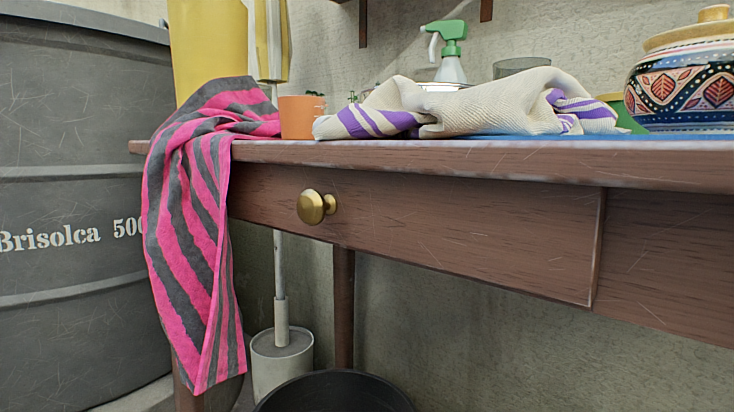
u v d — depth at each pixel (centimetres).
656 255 21.2
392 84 35.9
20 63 66.9
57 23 68.3
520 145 21.6
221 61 57.8
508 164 22.2
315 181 37.0
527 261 24.1
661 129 36.8
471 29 79.3
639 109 37.1
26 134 69.1
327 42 107.9
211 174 46.8
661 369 63.6
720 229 19.3
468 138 29.1
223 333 43.1
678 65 33.0
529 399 79.3
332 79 108.1
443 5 83.0
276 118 64.7
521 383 80.1
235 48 58.7
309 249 123.1
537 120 31.4
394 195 30.6
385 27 93.9
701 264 20.0
